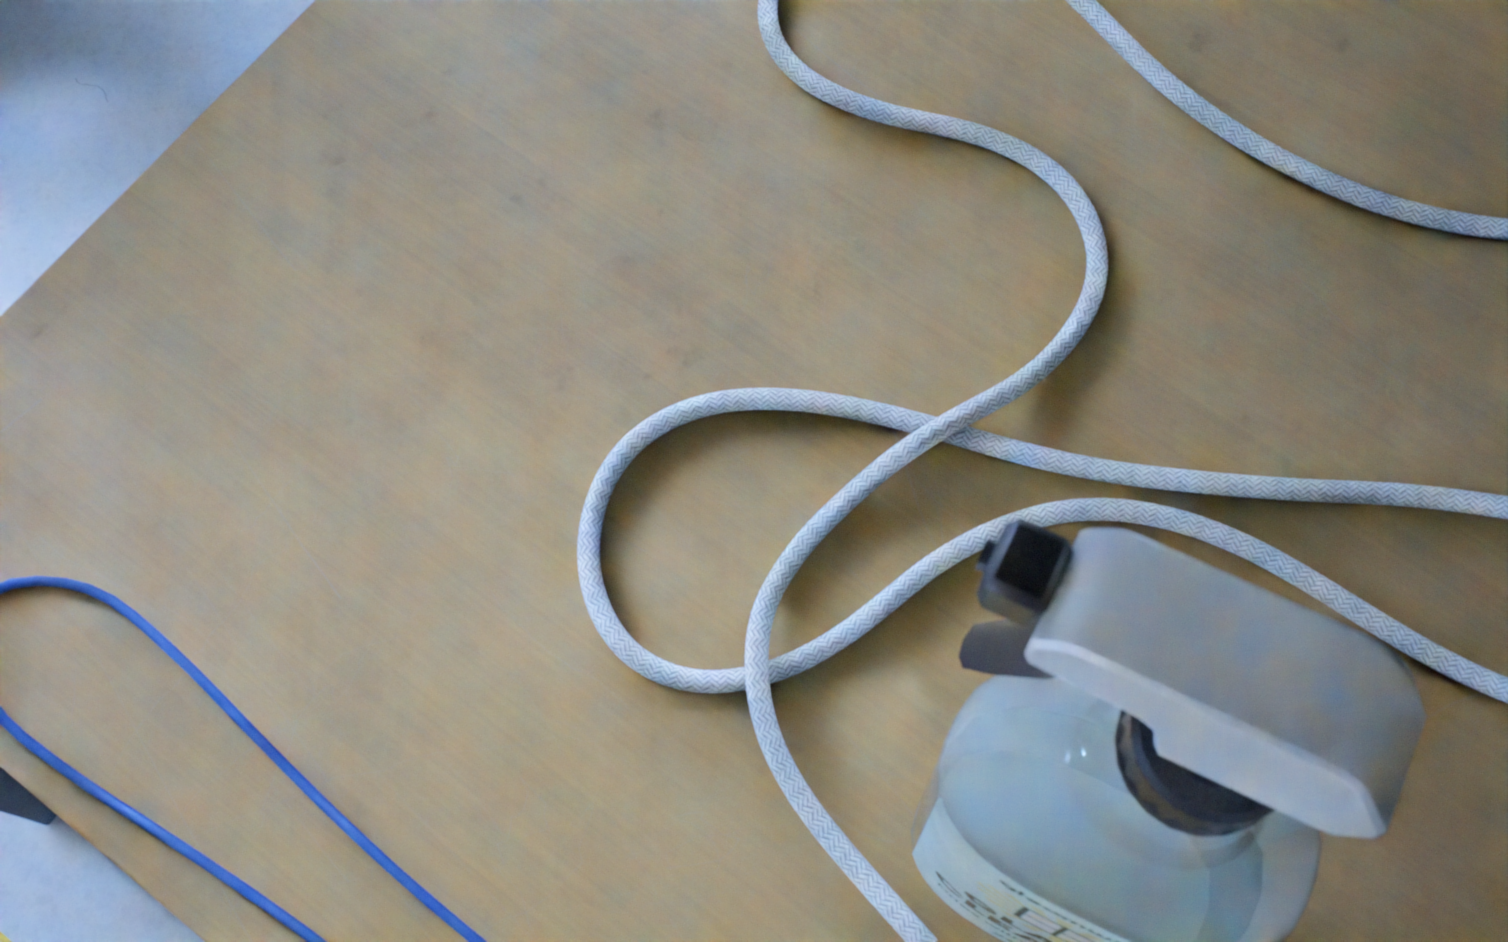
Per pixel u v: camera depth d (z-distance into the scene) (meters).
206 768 0.538
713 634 0.550
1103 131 0.620
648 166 0.620
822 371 0.586
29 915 0.766
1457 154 0.613
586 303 0.599
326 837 0.528
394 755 0.538
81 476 0.578
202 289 0.605
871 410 0.571
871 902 0.511
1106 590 0.266
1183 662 0.261
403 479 0.574
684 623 0.552
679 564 0.560
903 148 0.620
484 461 0.576
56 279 0.608
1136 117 0.622
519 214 0.614
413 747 0.538
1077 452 0.571
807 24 0.643
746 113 0.628
